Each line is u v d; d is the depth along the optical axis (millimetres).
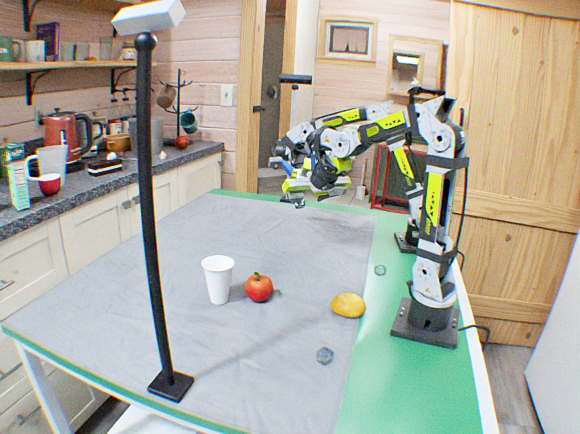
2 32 1101
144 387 546
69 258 1006
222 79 1841
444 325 718
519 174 1505
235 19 1719
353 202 4091
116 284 840
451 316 768
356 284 924
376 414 528
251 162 1966
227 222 1271
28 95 1281
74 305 733
